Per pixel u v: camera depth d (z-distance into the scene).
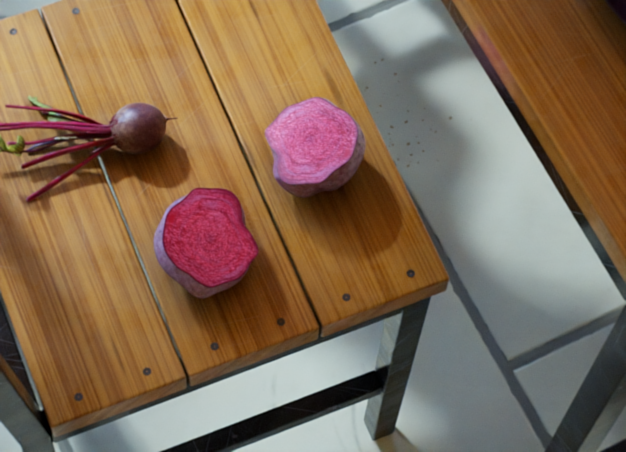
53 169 1.574
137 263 1.538
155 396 1.506
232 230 1.504
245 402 1.961
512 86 1.331
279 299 1.528
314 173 1.520
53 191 1.565
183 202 1.501
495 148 2.108
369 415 1.906
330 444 1.943
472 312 2.016
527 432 1.957
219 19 1.647
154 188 1.570
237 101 1.610
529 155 2.105
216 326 1.516
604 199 1.278
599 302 2.027
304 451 1.939
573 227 2.067
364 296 1.532
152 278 1.533
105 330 1.510
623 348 1.347
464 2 1.354
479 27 1.346
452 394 1.973
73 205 1.560
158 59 1.626
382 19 2.179
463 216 2.068
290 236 1.554
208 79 1.619
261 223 1.559
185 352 1.505
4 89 1.607
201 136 1.594
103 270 1.534
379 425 1.895
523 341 2.003
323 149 1.531
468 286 2.030
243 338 1.512
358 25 2.175
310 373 1.978
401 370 1.745
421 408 1.965
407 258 1.549
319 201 1.570
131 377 1.493
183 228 1.493
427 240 1.557
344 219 1.563
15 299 1.520
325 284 1.536
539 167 2.099
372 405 1.871
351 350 1.991
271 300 1.528
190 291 1.490
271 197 1.570
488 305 2.021
